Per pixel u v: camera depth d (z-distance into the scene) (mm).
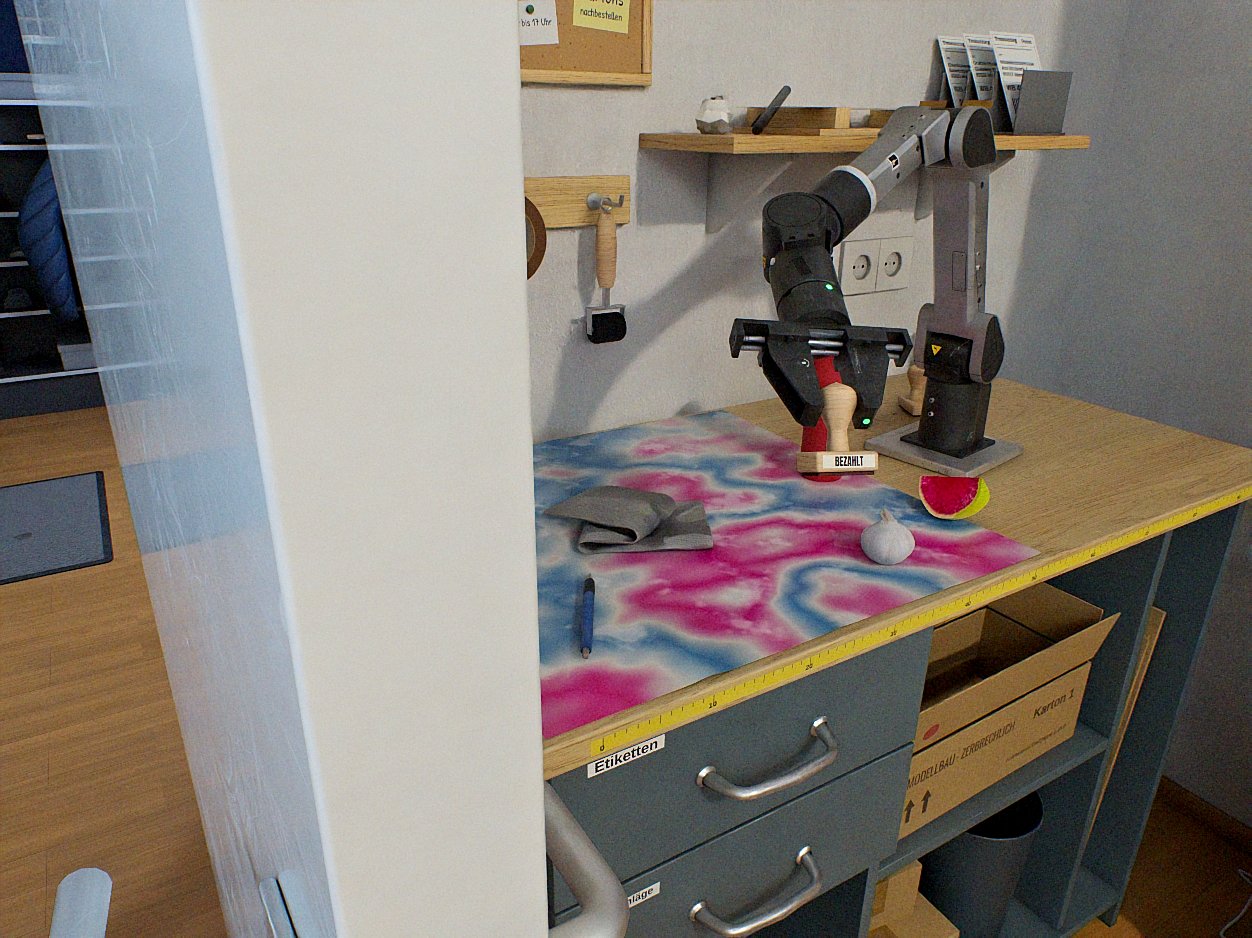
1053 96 1239
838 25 1215
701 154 1170
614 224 1071
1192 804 1686
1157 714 1325
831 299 720
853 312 1417
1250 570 1527
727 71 1148
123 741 1880
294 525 117
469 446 128
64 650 2195
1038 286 1650
